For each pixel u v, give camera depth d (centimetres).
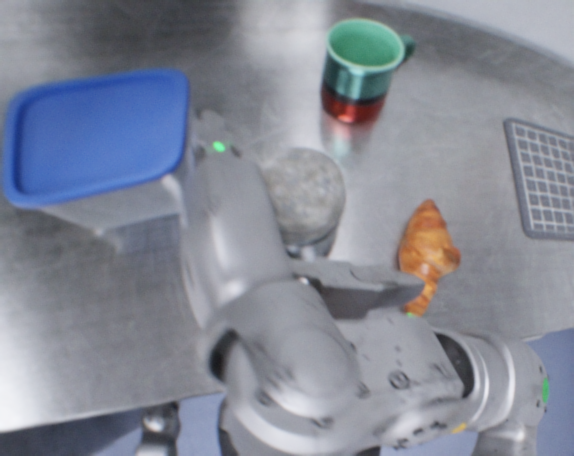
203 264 9.2
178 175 23.5
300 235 20.4
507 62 40.8
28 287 16.1
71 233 18.2
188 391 25.5
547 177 45.4
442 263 32.9
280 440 7.7
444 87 37.2
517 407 19.2
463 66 38.4
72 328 18.9
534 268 44.6
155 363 23.7
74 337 19.1
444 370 12.5
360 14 27.5
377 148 33.6
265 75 26.4
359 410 9.7
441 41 35.0
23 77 12.6
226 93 24.6
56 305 17.9
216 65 23.4
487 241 40.9
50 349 17.6
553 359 165.1
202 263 9.2
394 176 34.8
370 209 33.8
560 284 47.0
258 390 8.0
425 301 34.3
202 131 11.0
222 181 9.7
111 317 21.2
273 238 11.0
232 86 24.8
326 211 20.1
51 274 17.4
